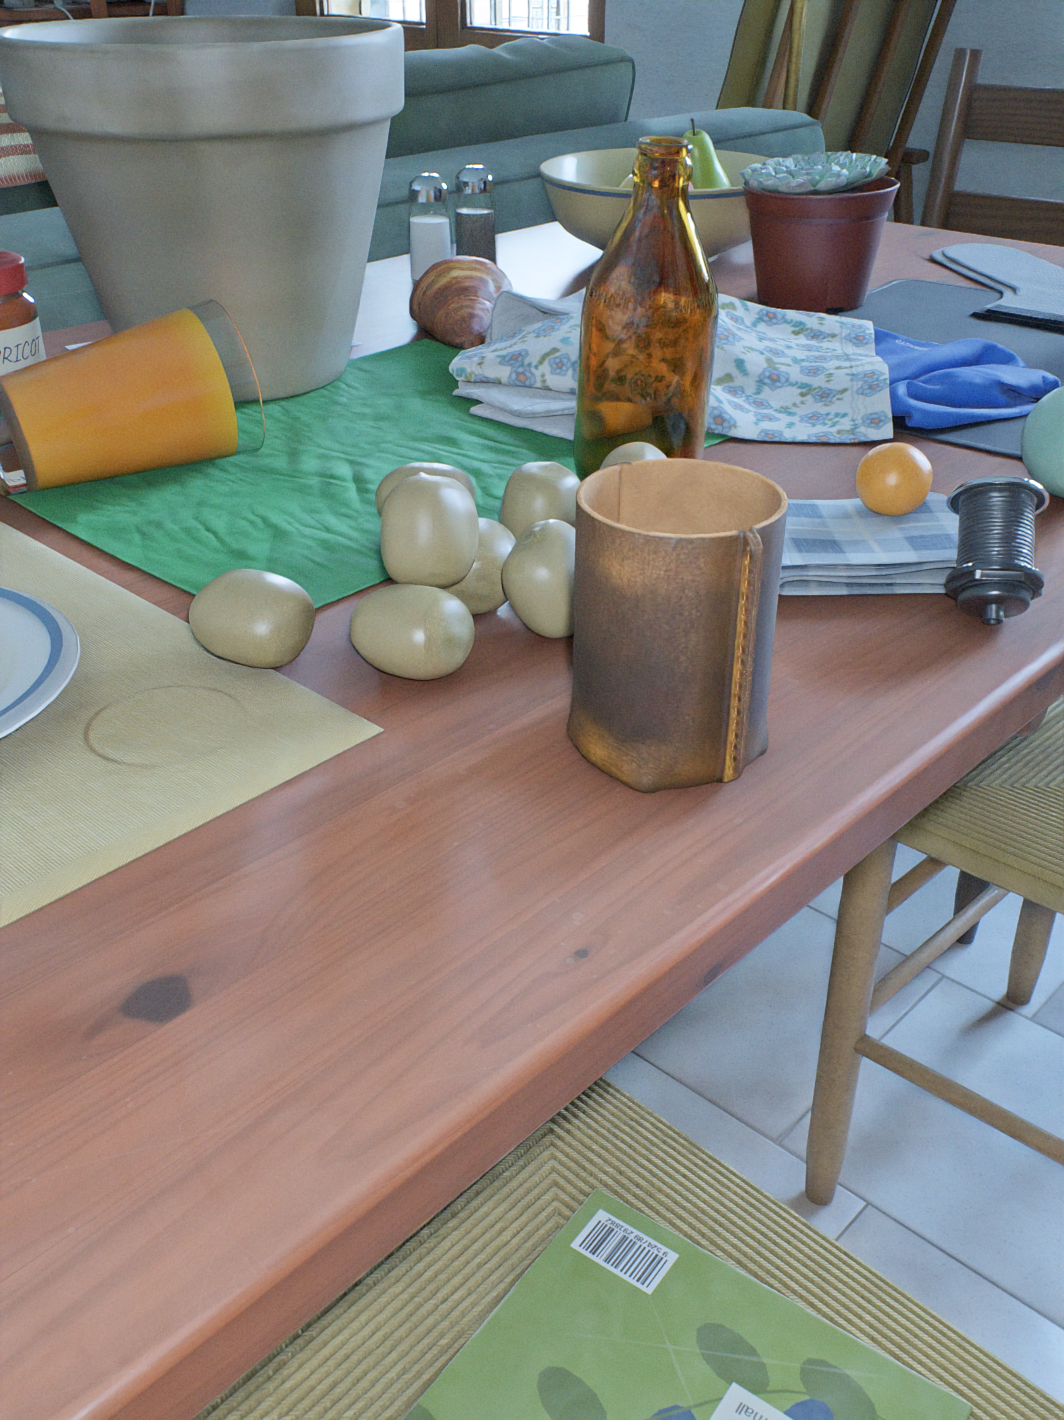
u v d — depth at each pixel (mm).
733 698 487
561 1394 614
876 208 1050
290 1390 622
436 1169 369
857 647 605
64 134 785
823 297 1082
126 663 587
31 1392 304
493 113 1663
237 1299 326
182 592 654
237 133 770
